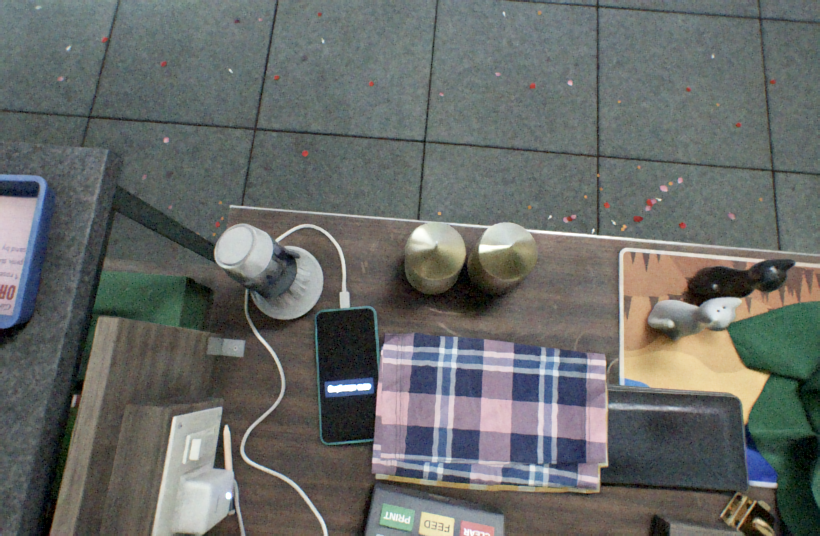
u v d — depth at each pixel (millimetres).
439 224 489
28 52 1498
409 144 1424
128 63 1488
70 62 1489
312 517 509
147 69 1483
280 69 1480
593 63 1480
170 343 432
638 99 1453
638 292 556
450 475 510
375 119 1442
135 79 1476
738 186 1392
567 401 518
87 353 961
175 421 374
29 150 557
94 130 1439
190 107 1454
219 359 544
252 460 521
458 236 487
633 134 1429
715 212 1376
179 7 1530
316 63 1484
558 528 505
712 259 564
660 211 1377
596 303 556
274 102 1456
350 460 521
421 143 1425
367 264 567
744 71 1473
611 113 1444
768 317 547
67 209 541
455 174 1403
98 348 349
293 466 520
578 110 1446
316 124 1439
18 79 1478
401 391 526
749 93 1456
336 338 538
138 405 370
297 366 542
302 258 546
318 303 557
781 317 546
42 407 495
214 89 1467
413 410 523
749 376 535
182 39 1505
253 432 527
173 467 376
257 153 1420
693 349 542
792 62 1479
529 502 511
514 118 1441
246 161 1415
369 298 558
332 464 520
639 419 513
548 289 560
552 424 518
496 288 519
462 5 1527
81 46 1501
